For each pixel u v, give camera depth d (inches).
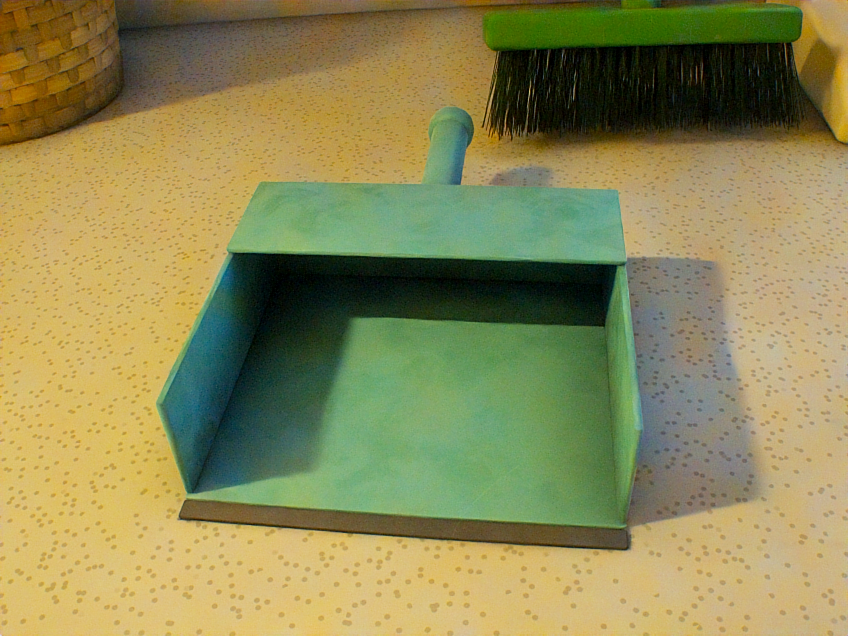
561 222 20.63
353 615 16.17
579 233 20.24
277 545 17.50
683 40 27.64
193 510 18.13
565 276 23.43
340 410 20.22
